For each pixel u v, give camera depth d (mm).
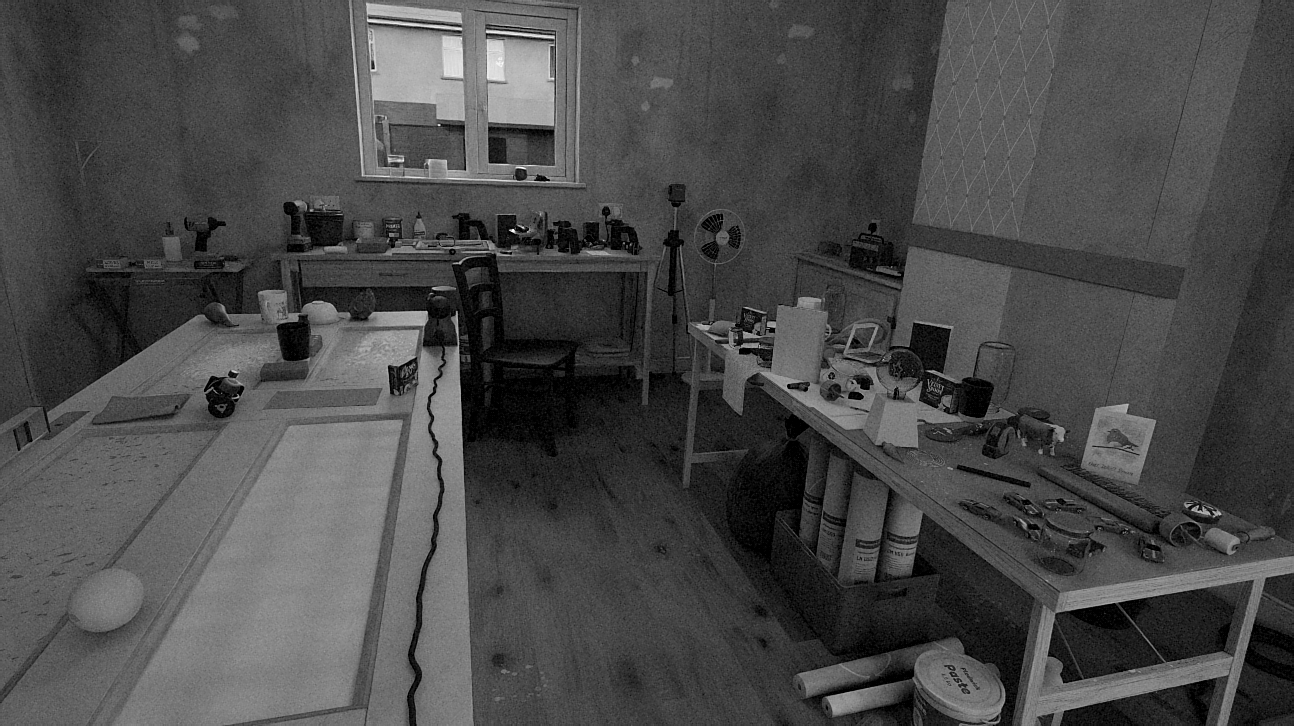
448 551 961
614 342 4008
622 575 2269
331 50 3450
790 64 4096
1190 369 2227
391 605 842
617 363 3799
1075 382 2479
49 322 2863
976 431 1643
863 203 4226
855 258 3878
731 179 4212
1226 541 1156
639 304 4295
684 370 4496
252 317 2192
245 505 1078
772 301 4539
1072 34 2439
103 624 751
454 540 988
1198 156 2042
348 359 1841
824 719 1714
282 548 968
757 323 2499
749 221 4326
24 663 737
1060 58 2490
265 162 3519
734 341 2381
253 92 3415
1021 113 2669
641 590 2195
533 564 2308
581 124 3879
